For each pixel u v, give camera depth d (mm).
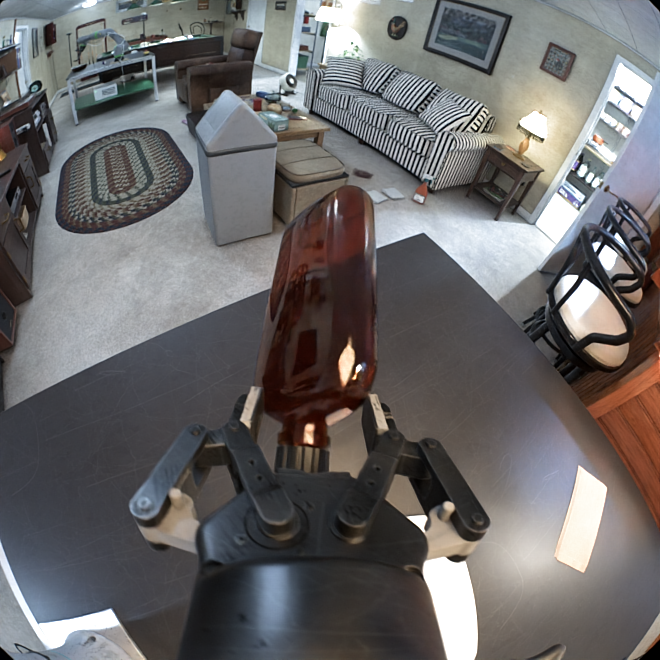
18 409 422
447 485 115
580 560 400
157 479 103
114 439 449
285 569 58
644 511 458
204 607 52
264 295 679
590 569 385
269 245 1862
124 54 3153
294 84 3774
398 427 551
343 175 1825
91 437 440
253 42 2782
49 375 1158
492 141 2356
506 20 1688
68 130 2808
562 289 828
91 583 296
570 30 1290
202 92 2875
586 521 452
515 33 1736
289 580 55
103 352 1292
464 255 2129
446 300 758
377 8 2664
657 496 497
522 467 527
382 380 603
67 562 302
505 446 551
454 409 587
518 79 2028
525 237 2506
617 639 222
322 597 51
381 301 720
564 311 788
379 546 89
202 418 505
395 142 2600
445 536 98
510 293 1984
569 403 633
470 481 503
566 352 820
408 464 142
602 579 364
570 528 445
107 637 238
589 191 3335
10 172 1226
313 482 116
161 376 534
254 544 86
